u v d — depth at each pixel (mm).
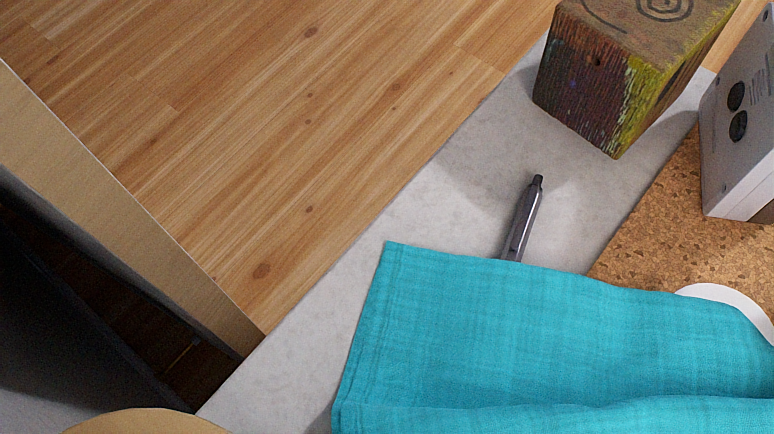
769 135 254
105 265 757
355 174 1227
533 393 272
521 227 306
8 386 494
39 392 539
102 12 1483
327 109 1307
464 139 348
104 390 723
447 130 1263
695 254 304
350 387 285
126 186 1246
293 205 1202
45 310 850
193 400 1038
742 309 286
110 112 1338
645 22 280
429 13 1418
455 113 1282
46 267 1127
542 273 293
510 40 1366
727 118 300
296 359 295
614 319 287
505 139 346
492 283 294
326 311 305
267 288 1124
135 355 1051
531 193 315
